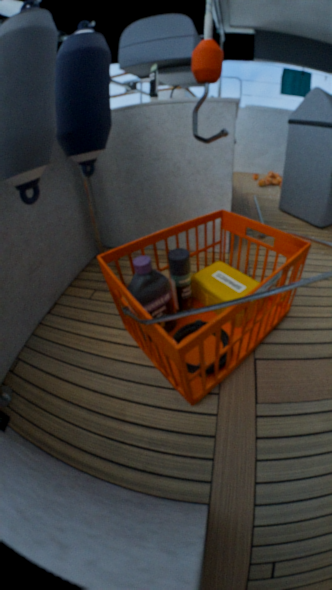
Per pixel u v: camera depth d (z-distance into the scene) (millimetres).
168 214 814
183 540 63
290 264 417
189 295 566
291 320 594
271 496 216
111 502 117
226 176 711
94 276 739
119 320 573
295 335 548
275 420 356
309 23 1103
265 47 1599
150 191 760
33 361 406
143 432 324
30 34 97
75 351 464
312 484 225
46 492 64
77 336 506
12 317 401
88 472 222
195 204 783
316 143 958
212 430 341
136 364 460
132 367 452
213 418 363
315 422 341
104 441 290
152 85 558
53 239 578
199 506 189
